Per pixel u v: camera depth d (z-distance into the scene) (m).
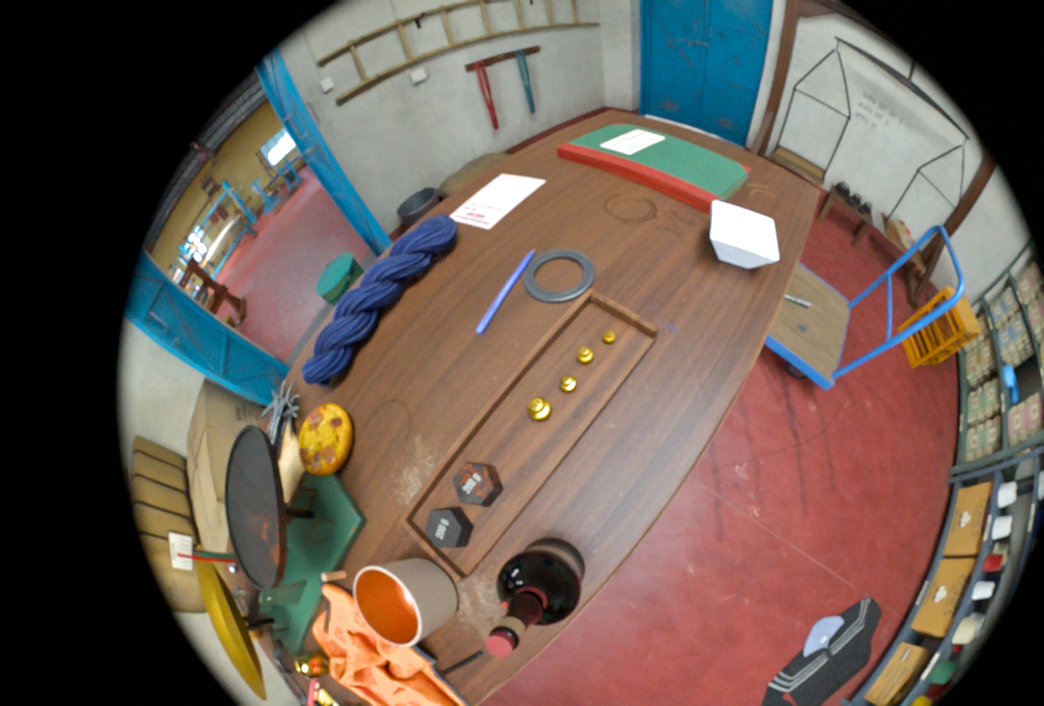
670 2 0.728
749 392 1.222
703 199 0.375
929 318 0.458
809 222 0.393
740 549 1.013
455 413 0.312
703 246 0.370
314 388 0.340
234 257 3.006
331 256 1.827
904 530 0.890
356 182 1.123
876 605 0.765
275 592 0.167
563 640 0.934
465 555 0.252
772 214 0.397
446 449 0.300
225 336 0.758
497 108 1.471
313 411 0.298
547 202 0.419
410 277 0.366
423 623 0.174
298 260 1.949
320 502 0.268
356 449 0.305
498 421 0.294
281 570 0.133
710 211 0.394
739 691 0.756
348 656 0.169
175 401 0.466
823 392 1.194
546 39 1.100
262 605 0.178
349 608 0.218
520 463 0.280
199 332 0.524
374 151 1.064
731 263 0.359
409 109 1.006
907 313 1.321
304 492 0.252
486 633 0.233
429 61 0.778
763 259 0.310
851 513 0.990
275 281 1.923
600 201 0.412
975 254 0.633
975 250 0.611
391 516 0.277
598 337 0.317
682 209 0.399
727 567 0.994
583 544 0.263
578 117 2.089
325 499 0.269
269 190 3.593
